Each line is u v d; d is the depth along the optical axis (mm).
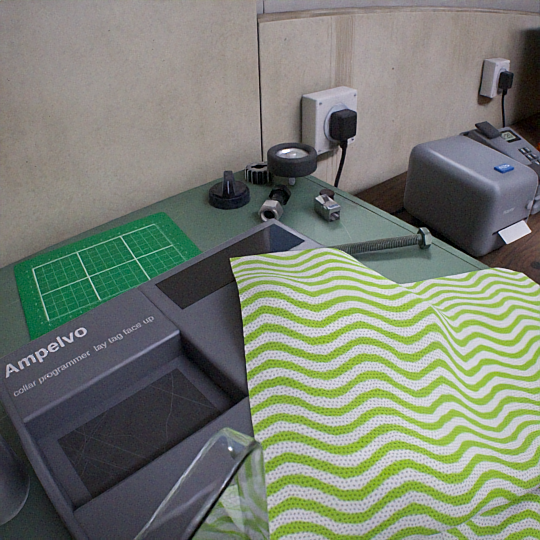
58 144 426
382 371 271
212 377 292
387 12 634
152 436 259
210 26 470
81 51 394
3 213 418
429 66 764
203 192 552
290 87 588
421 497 211
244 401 255
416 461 223
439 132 889
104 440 255
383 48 665
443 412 266
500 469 234
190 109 509
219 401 281
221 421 244
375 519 205
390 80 712
